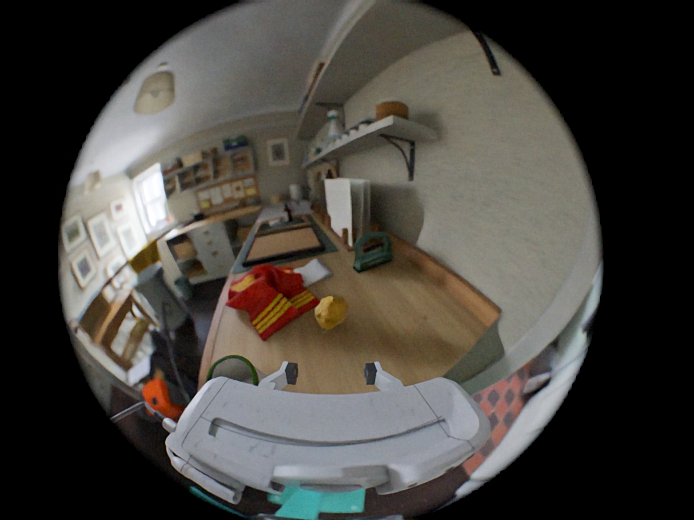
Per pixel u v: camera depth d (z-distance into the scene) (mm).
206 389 61
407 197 464
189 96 489
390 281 411
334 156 794
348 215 533
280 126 1645
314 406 69
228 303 311
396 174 478
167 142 1021
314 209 1058
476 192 230
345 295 379
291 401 71
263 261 528
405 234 524
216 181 1590
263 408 61
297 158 1986
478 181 215
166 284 982
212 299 1556
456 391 57
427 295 347
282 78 798
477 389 209
